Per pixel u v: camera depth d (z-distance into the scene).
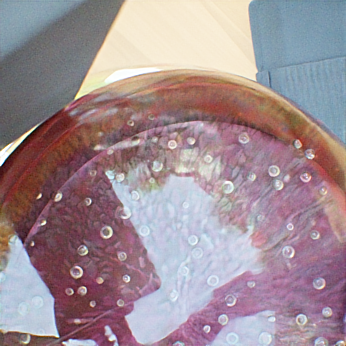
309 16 0.244
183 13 0.273
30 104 0.056
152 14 0.277
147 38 0.278
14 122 0.062
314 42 0.243
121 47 0.282
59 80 0.053
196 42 0.271
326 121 0.241
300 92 0.246
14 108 0.051
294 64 0.248
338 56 0.239
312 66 0.243
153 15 0.277
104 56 0.284
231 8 0.266
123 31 0.281
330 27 0.239
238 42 0.266
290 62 0.249
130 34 0.280
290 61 0.249
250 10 0.259
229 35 0.267
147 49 0.278
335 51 0.239
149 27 0.278
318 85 0.242
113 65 0.283
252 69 0.264
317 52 0.243
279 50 0.252
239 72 0.266
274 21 0.252
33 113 0.066
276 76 0.252
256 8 0.258
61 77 0.052
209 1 0.269
